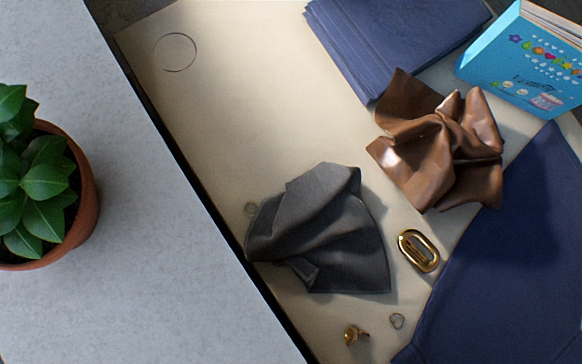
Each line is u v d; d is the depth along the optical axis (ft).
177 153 4.490
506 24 1.750
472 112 2.029
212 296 1.038
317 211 1.853
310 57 2.212
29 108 0.646
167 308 1.021
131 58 2.145
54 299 1.004
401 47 2.114
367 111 2.142
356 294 1.867
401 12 2.171
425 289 1.890
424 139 1.931
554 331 1.834
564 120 2.215
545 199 2.046
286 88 2.150
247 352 1.000
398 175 1.996
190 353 0.990
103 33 3.049
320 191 1.897
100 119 1.157
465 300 1.868
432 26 2.165
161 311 1.017
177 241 1.073
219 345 1.001
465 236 1.954
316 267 1.837
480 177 1.914
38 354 0.957
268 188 1.992
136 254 1.056
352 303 1.854
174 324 1.010
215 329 1.013
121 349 0.980
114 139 1.143
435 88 2.210
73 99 1.169
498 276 1.910
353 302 1.856
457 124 1.946
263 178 2.005
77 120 1.151
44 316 0.988
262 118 2.094
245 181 1.995
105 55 1.216
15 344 0.958
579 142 2.180
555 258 1.952
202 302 1.031
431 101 2.145
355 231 1.904
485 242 1.957
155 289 1.033
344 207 1.896
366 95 2.129
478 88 2.023
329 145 2.074
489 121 1.980
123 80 1.196
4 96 0.555
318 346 1.787
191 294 1.036
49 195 0.589
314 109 2.126
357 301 1.858
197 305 1.028
